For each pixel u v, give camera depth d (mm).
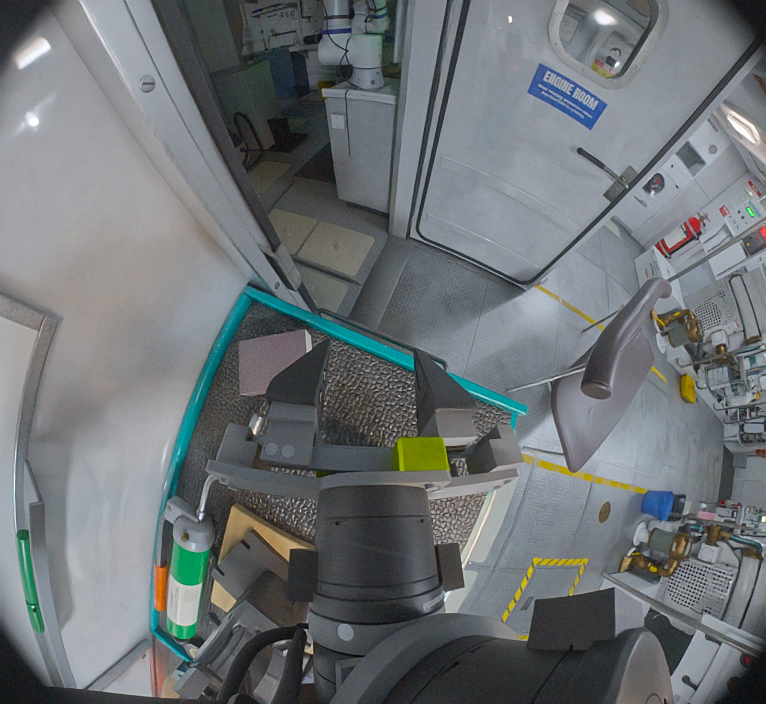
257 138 1661
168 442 215
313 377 112
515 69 409
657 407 1319
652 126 270
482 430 275
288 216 1556
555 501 1101
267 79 1204
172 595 122
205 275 218
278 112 1604
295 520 229
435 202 1180
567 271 1605
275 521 226
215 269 231
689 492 1031
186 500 215
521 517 1074
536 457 1181
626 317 603
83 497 76
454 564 68
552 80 377
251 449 91
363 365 290
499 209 1033
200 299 224
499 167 823
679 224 1297
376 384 284
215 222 164
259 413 263
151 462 184
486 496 255
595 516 1055
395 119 863
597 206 703
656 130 269
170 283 172
